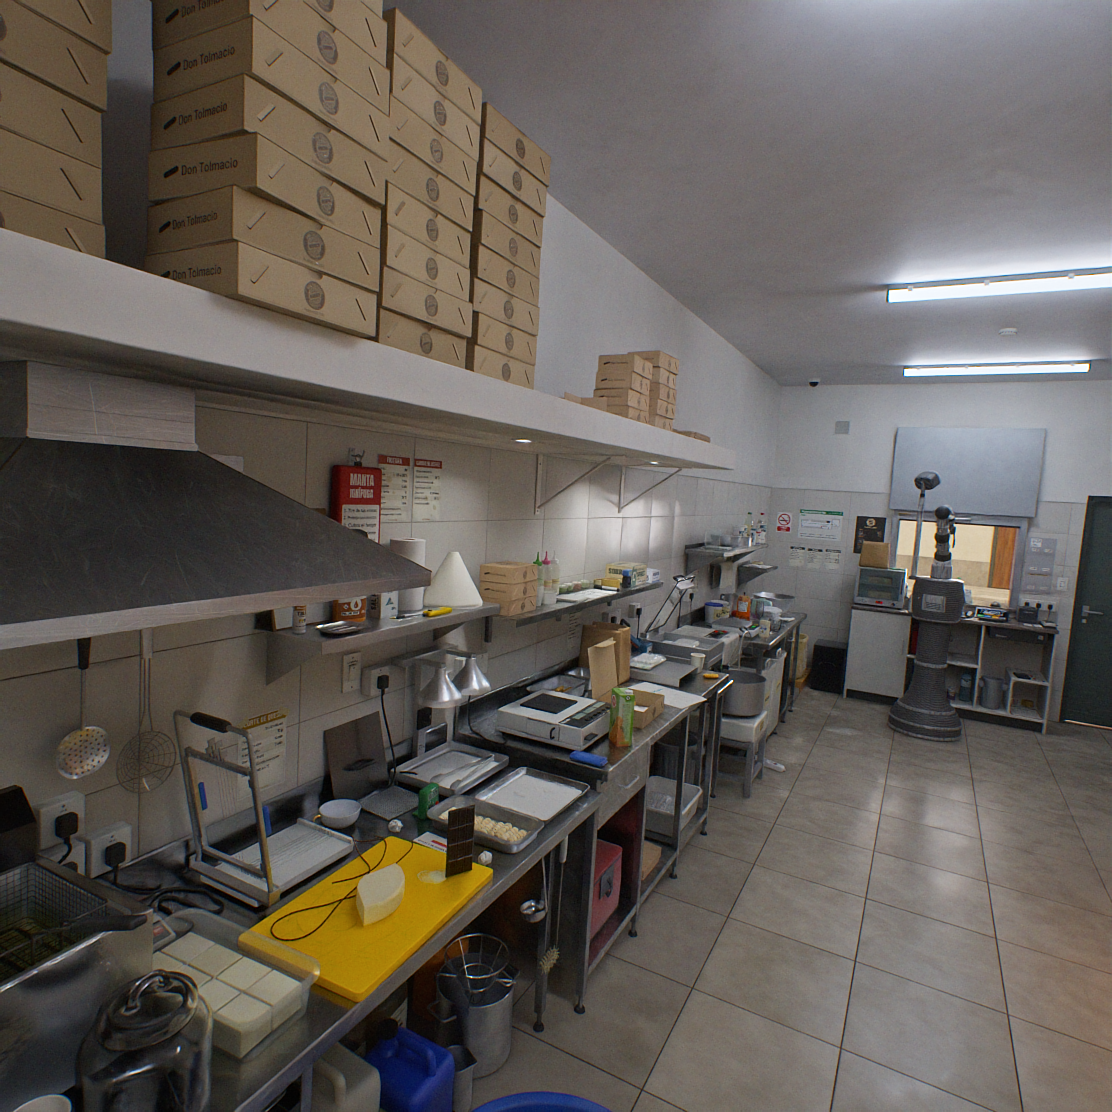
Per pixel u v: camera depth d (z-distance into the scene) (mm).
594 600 3092
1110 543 6194
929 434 6657
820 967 2802
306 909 1561
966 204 2758
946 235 3077
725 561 5986
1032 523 6377
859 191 2694
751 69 1973
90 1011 1113
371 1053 1956
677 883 3336
